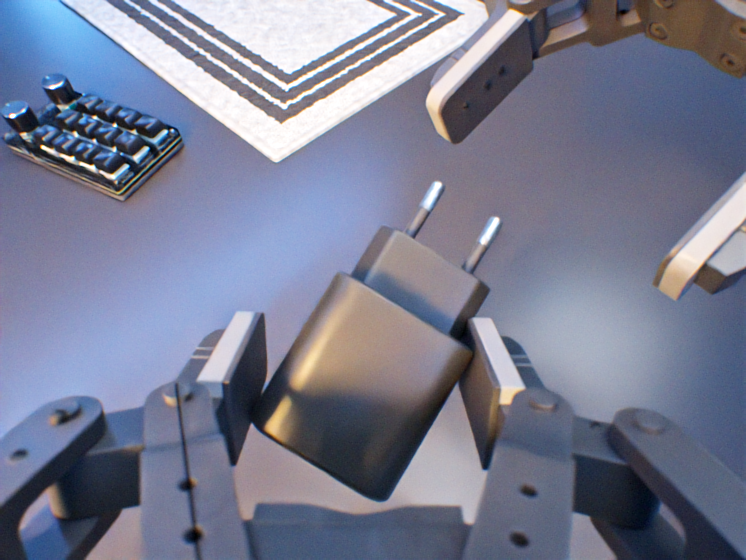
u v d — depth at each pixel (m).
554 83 0.472
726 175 0.402
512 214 0.380
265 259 0.358
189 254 0.361
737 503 0.076
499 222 0.141
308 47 0.501
